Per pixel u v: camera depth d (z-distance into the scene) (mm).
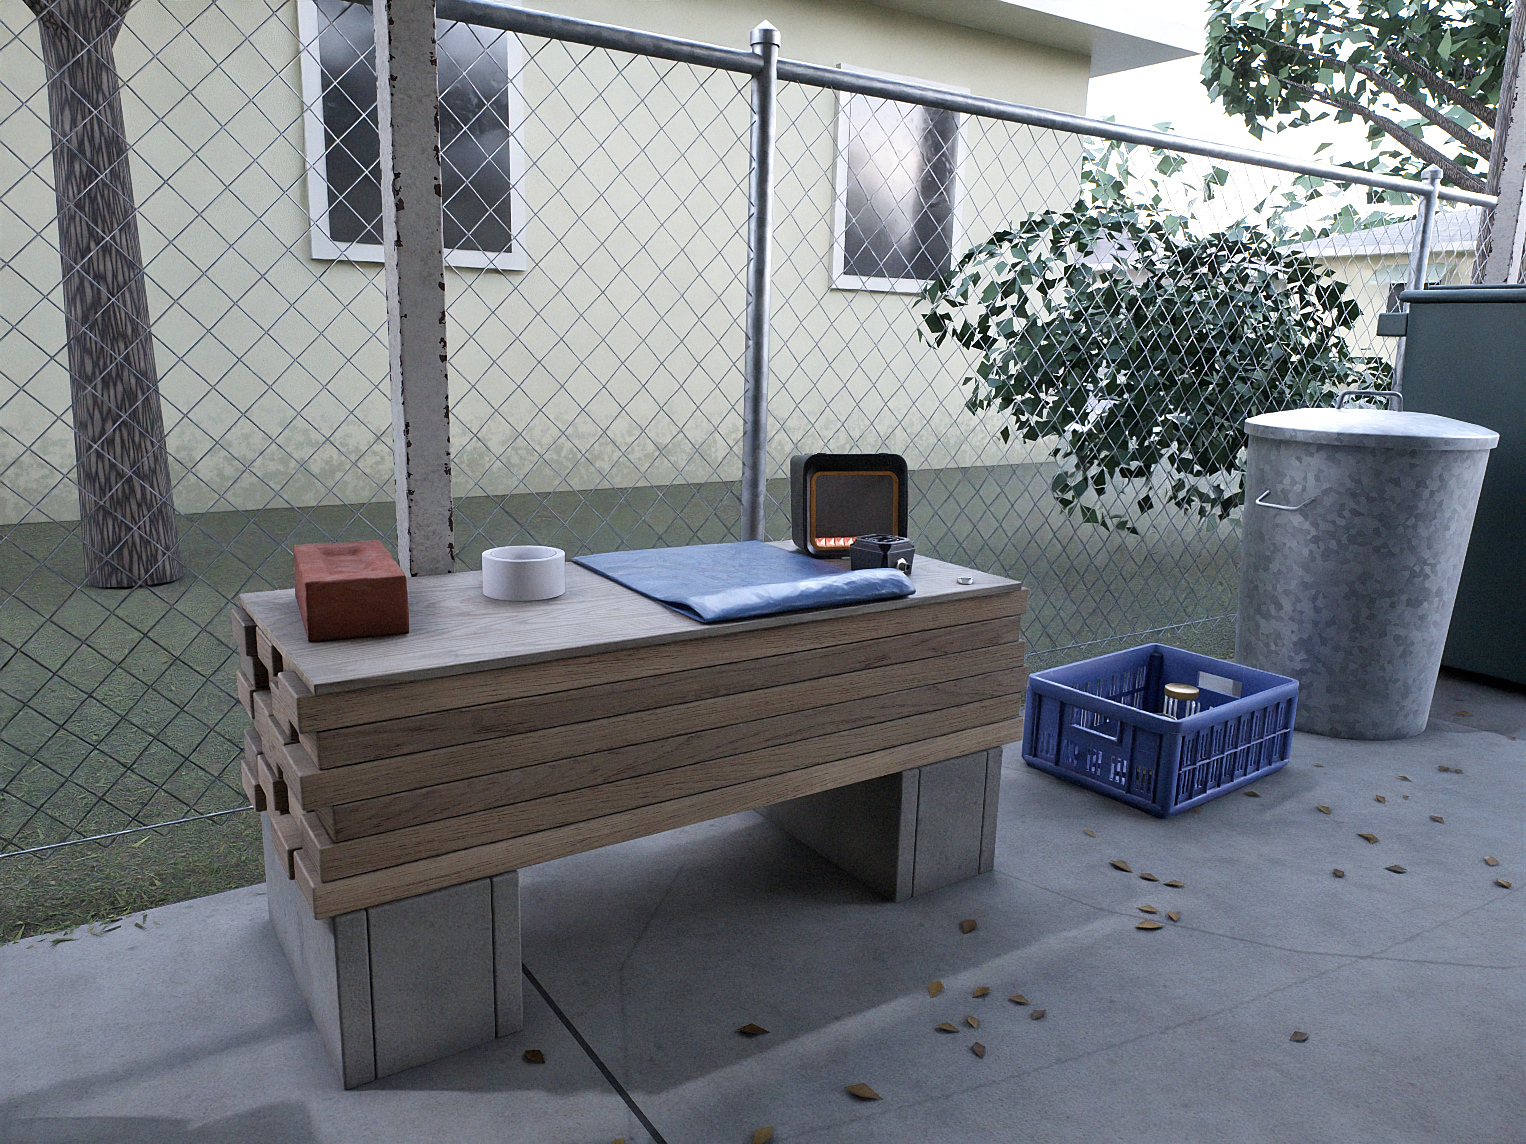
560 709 1157
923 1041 1203
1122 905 1505
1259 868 1623
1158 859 1642
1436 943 1430
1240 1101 1120
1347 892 1558
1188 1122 1088
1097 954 1383
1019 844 1679
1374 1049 1210
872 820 1515
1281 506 2123
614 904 1472
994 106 2066
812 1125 1070
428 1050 1143
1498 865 1652
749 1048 1183
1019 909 1487
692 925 1425
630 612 1285
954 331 3104
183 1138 1031
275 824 1175
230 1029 1191
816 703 1352
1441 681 2568
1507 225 2928
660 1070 1144
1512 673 2481
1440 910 1515
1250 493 2267
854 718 1392
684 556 1573
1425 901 1538
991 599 1489
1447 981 1344
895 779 1465
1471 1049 1214
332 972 1088
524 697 1135
